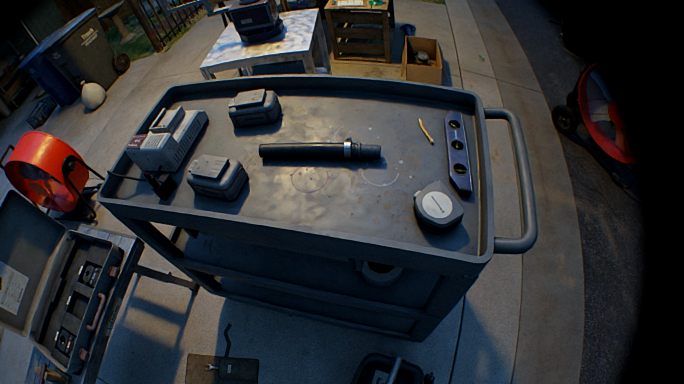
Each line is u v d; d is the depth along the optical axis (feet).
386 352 3.939
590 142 4.261
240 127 2.469
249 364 4.224
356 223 1.869
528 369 3.320
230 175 2.028
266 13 3.975
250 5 3.851
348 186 1.991
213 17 10.215
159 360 4.577
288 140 2.279
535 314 3.604
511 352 3.491
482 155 1.756
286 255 3.113
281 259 3.107
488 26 6.818
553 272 3.753
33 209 3.256
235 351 4.398
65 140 8.733
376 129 2.151
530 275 3.850
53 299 3.349
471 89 5.588
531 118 5.012
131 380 4.521
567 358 3.155
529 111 5.099
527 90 5.364
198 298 4.889
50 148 4.798
